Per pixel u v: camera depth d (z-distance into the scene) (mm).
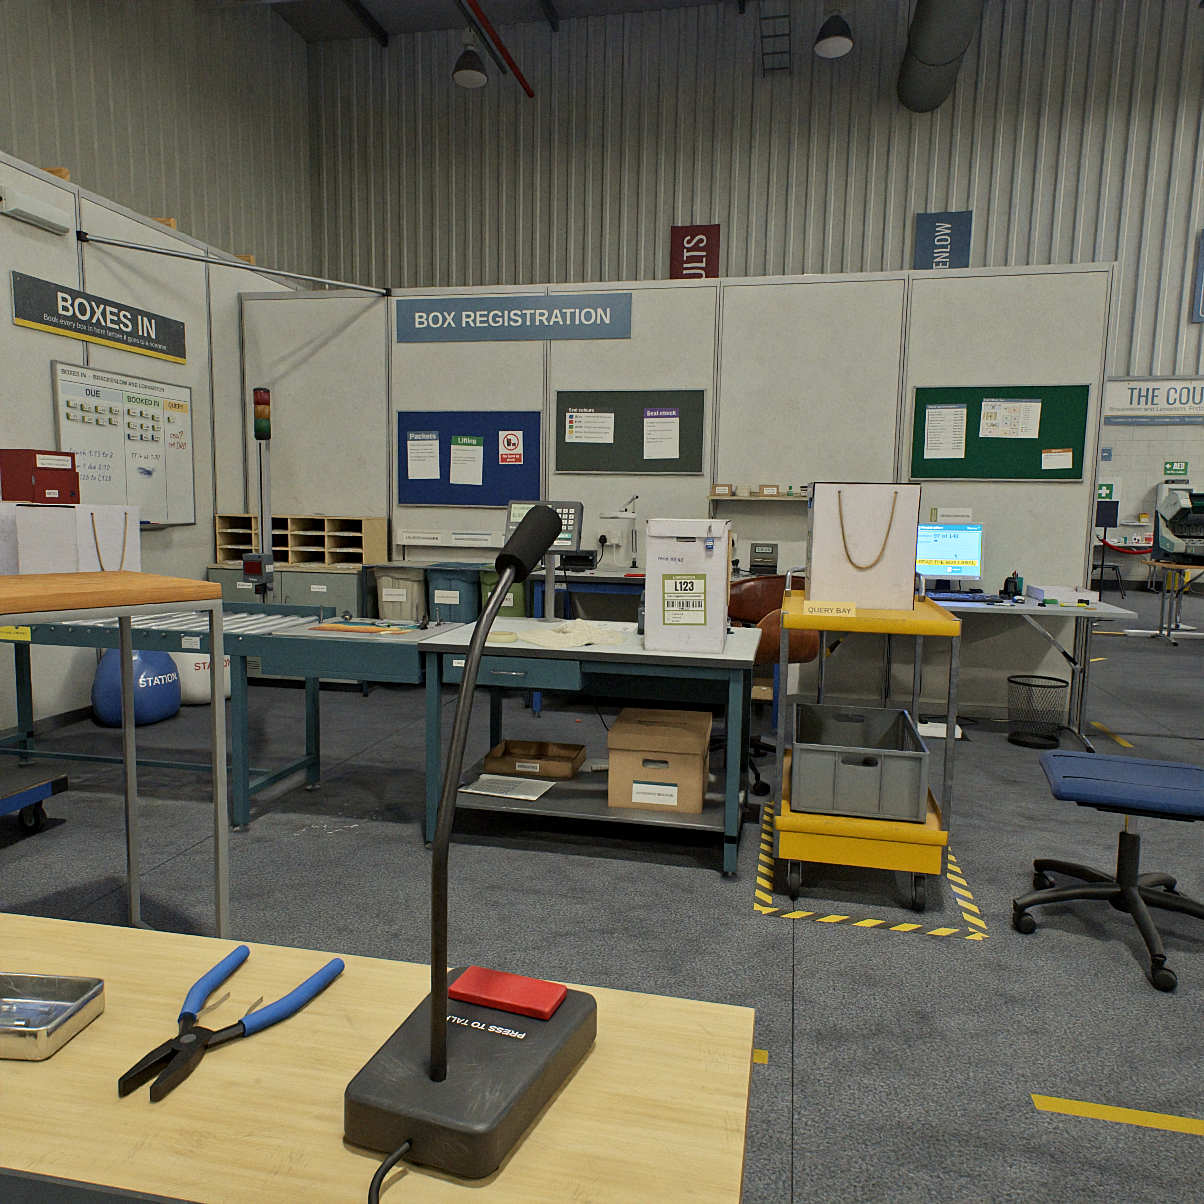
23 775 3217
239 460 6030
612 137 15014
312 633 3163
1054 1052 2031
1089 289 4904
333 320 5832
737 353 5320
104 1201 346
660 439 5447
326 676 3110
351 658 3083
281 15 15098
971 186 13929
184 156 12944
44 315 4449
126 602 1951
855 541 3039
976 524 4935
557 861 3027
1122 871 2583
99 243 4794
